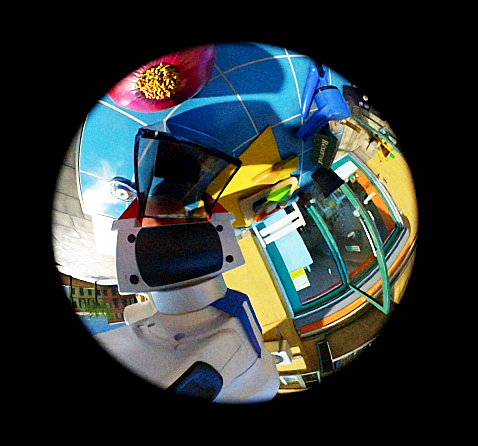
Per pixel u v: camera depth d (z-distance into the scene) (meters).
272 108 0.063
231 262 0.070
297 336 0.747
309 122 0.063
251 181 0.190
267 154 0.138
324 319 0.664
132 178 0.078
